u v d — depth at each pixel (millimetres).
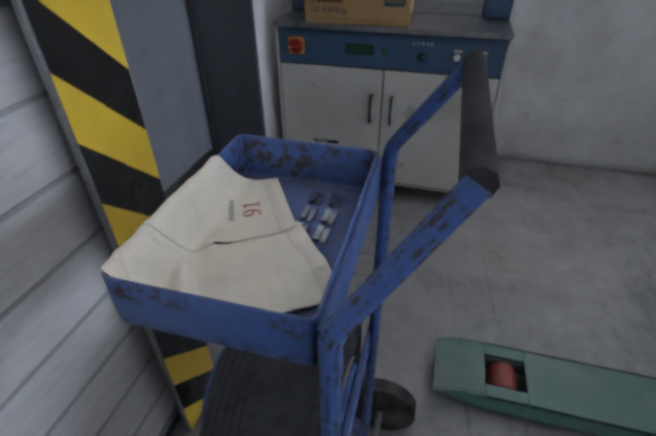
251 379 626
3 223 578
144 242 440
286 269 485
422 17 1683
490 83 1586
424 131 1764
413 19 1655
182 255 505
